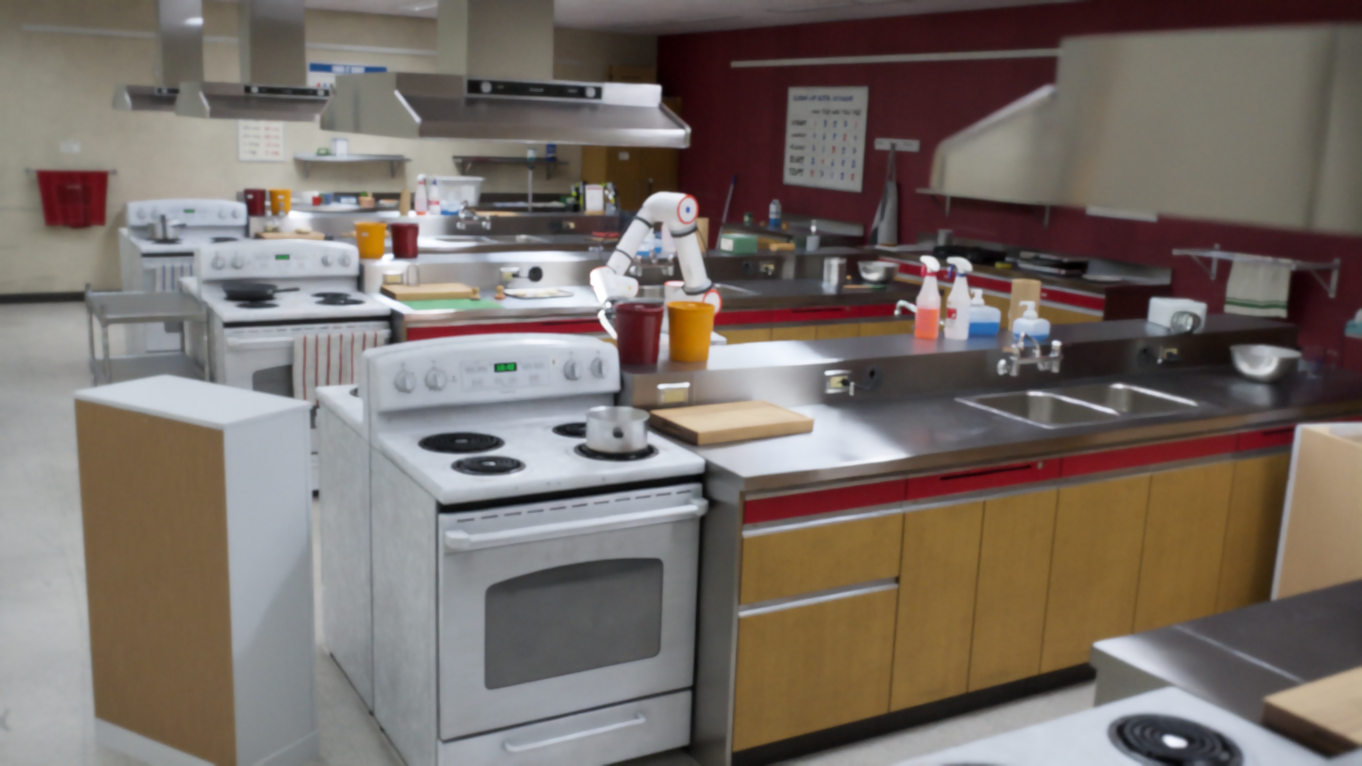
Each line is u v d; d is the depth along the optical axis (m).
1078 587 4.076
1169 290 8.101
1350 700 1.995
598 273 4.864
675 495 3.420
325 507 4.125
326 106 3.738
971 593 3.832
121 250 8.889
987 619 3.891
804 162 11.525
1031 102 1.294
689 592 3.513
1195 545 4.340
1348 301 7.092
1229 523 4.412
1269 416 4.367
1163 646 2.288
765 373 4.040
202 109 5.600
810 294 6.904
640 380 3.812
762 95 12.063
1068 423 4.404
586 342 3.821
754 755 3.596
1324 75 1.023
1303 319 7.339
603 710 3.453
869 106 10.669
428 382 3.542
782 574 3.445
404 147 12.609
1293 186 1.054
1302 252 7.315
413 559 3.312
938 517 3.698
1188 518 4.290
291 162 12.091
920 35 10.048
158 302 5.990
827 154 11.212
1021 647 3.996
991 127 1.349
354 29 12.136
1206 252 7.683
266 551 3.309
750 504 3.342
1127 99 1.196
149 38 11.261
